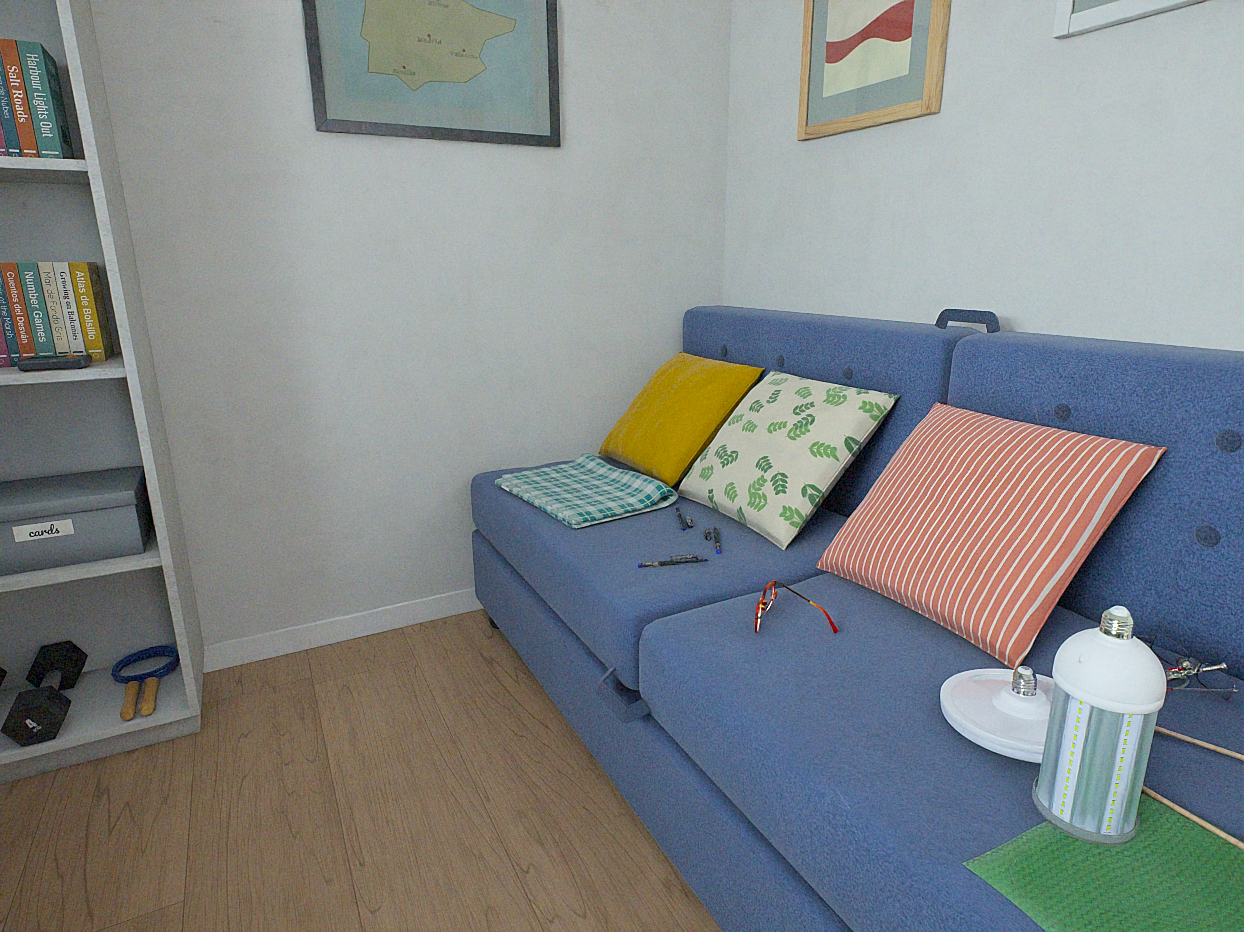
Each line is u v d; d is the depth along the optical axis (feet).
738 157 6.925
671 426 6.077
